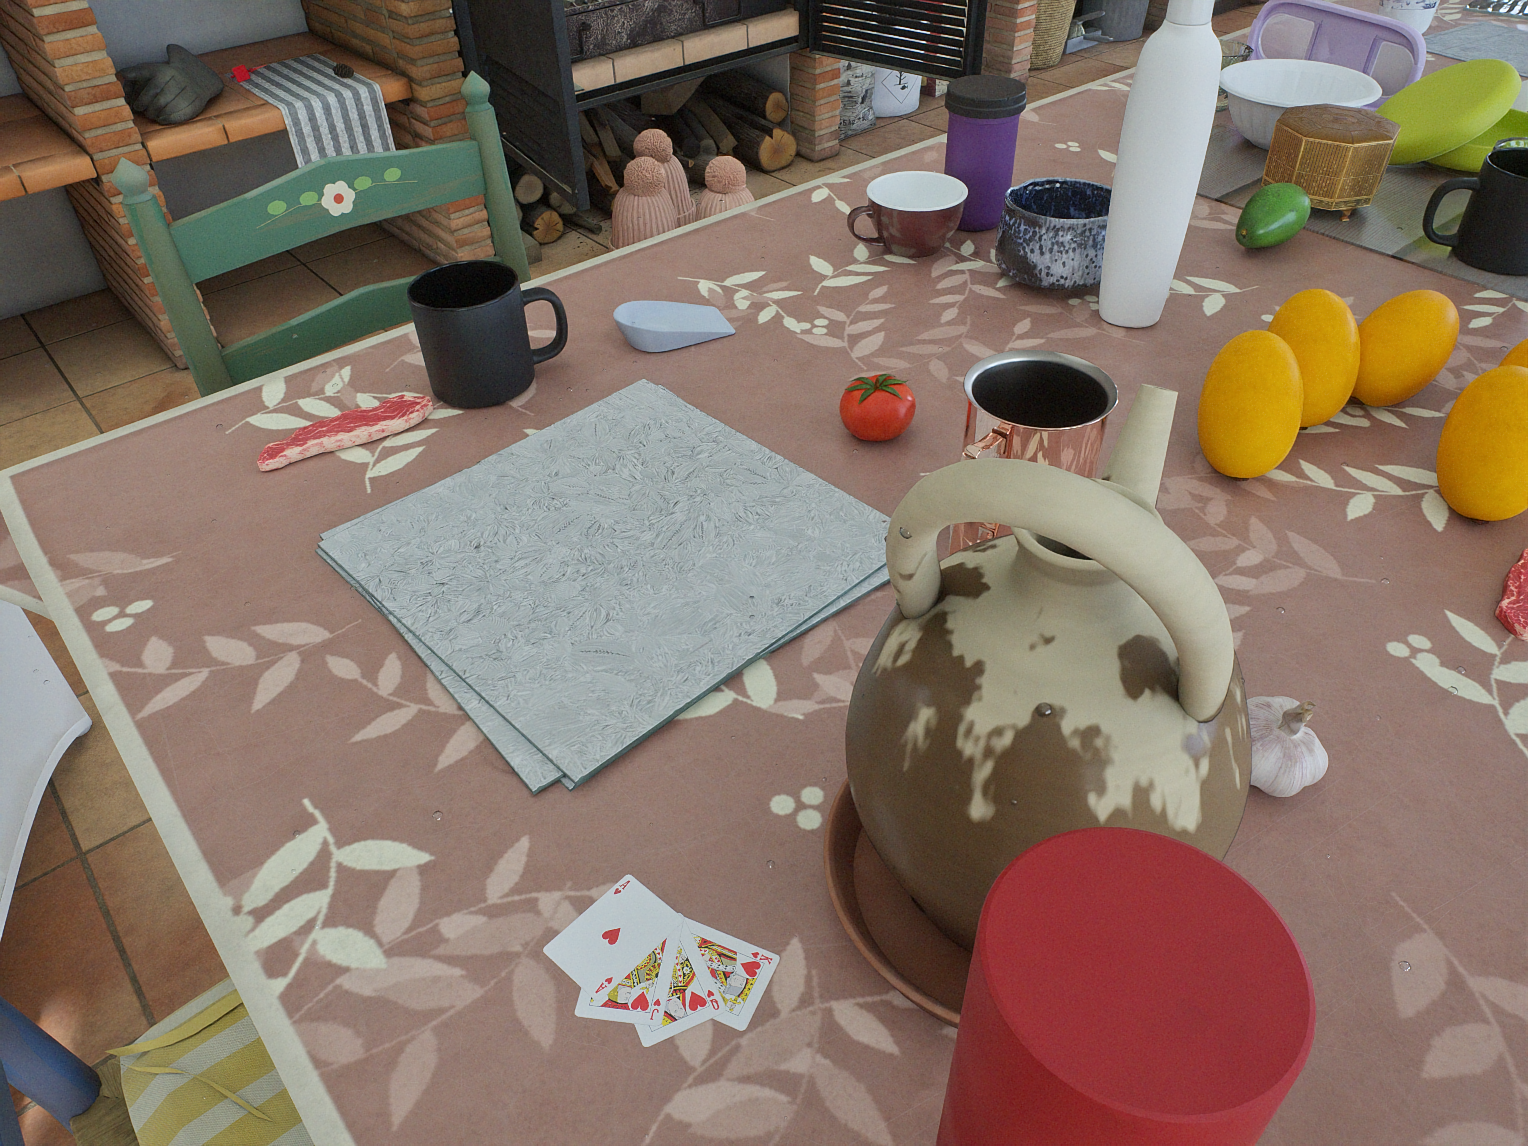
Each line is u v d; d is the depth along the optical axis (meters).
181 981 1.342
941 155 1.309
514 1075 0.483
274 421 0.902
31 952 1.378
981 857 0.415
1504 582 0.709
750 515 0.778
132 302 2.623
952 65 2.847
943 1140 0.324
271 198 1.041
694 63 2.954
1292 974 0.256
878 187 1.114
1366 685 0.647
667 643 0.681
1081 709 0.394
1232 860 0.559
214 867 0.566
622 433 0.864
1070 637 0.403
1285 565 0.732
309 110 2.392
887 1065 0.484
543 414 0.904
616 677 0.660
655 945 0.531
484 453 0.863
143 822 1.530
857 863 0.557
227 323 2.673
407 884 0.560
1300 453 0.830
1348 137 1.086
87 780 1.589
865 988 0.512
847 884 0.539
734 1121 0.468
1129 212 0.918
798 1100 0.474
